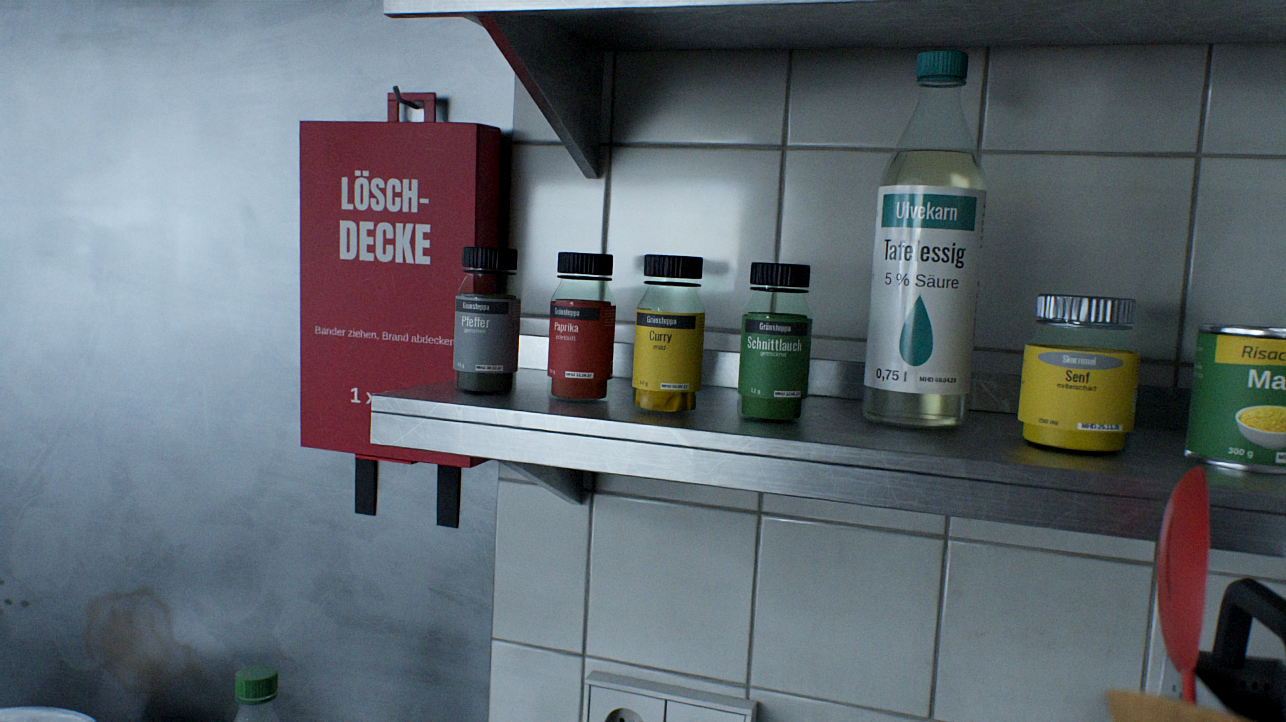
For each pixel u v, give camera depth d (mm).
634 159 902
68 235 1111
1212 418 618
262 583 1063
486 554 977
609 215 913
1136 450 659
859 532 863
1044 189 798
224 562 1077
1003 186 807
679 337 688
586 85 868
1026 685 829
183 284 1067
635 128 899
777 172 863
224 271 1050
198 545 1086
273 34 1010
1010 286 811
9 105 1125
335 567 1033
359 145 925
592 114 886
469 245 901
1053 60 789
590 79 875
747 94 866
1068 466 588
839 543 869
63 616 1154
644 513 923
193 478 1082
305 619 1049
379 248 930
